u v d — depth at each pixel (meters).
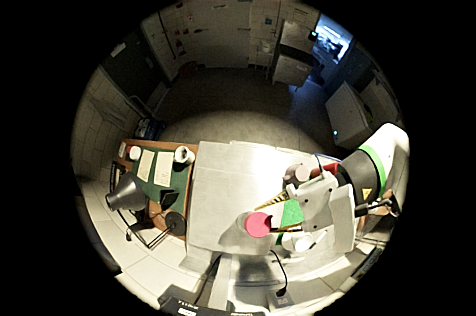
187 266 0.259
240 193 0.340
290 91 1.665
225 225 0.316
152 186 0.548
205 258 0.342
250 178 0.351
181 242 0.459
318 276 0.167
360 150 0.090
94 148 0.376
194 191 0.341
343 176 0.111
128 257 0.113
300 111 1.554
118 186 0.159
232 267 0.323
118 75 0.390
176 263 0.264
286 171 0.424
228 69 1.812
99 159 0.487
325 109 1.605
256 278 0.248
